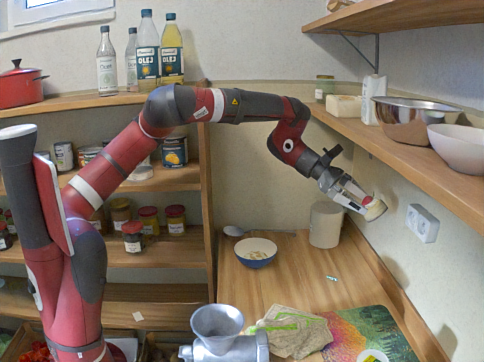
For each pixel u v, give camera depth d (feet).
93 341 2.061
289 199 4.700
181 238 4.394
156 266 3.861
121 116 4.171
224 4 3.729
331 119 2.980
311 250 4.303
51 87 3.959
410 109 1.877
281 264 4.023
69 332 1.917
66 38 3.741
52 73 3.892
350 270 3.834
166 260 3.893
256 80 4.095
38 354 5.057
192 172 3.858
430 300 2.557
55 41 3.740
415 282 2.845
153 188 3.507
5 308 4.207
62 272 1.911
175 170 3.940
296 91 4.164
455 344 2.107
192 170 3.927
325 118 3.164
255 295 3.477
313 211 4.266
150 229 4.328
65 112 4.097
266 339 2.169
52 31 3.686
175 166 3.981
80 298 1.918
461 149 1.386
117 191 3.500
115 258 3.905
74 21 3.599
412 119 1.897
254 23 3.833
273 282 3.687
